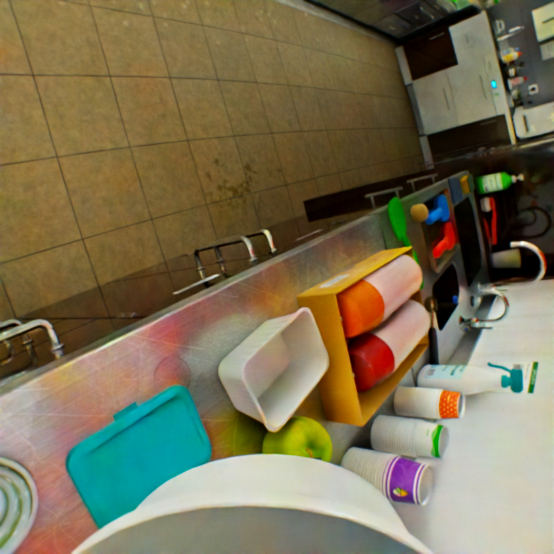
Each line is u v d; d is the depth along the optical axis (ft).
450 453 2.711
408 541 0.165
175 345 1.502
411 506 2.351
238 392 1.583
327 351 2.057
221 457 1.609
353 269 2.432
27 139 3.792
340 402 2.097
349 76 9.542
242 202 6.227
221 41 6.155
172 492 0.273
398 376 2.488
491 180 5.459
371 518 0.169
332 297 1.944
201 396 1.569
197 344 1.582
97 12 4.473
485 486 2.307
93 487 1.162
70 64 4.186
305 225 4.398
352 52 9.864
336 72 9.043
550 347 3.608
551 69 11.204
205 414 1.574
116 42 4.666
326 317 2.001
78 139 4.237
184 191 5.377
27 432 1.056
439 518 2.190
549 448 2.419
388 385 2.406
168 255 5.094
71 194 4.146
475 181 5.449
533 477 2.242
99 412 1.238
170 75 5.314
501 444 2.616
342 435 2.316
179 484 0.284
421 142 13.058
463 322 4.261
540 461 2.342
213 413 1.605
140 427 1.321
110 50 4.596
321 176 8.044
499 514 2.076
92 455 1.176
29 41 3.835
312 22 8.469
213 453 1.580
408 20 10.453
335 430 2.264
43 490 1.066
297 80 7.737
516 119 10.864
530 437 2.578
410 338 2.406
